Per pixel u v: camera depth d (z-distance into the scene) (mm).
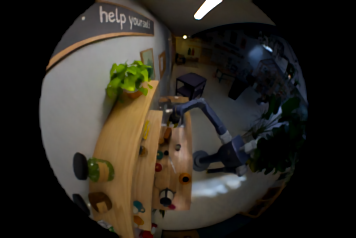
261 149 606
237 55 4745
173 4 218
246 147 362
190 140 1029
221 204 666
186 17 552
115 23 119
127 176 152
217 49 5084
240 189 799
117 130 249
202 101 736
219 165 1434
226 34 3499
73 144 81
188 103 640
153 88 415
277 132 369
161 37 993
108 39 158
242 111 2591
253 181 777
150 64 777
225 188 980
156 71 1100
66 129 63
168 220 490
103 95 251
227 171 657
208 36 4240
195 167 1435
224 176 1215
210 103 2798
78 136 113
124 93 394
